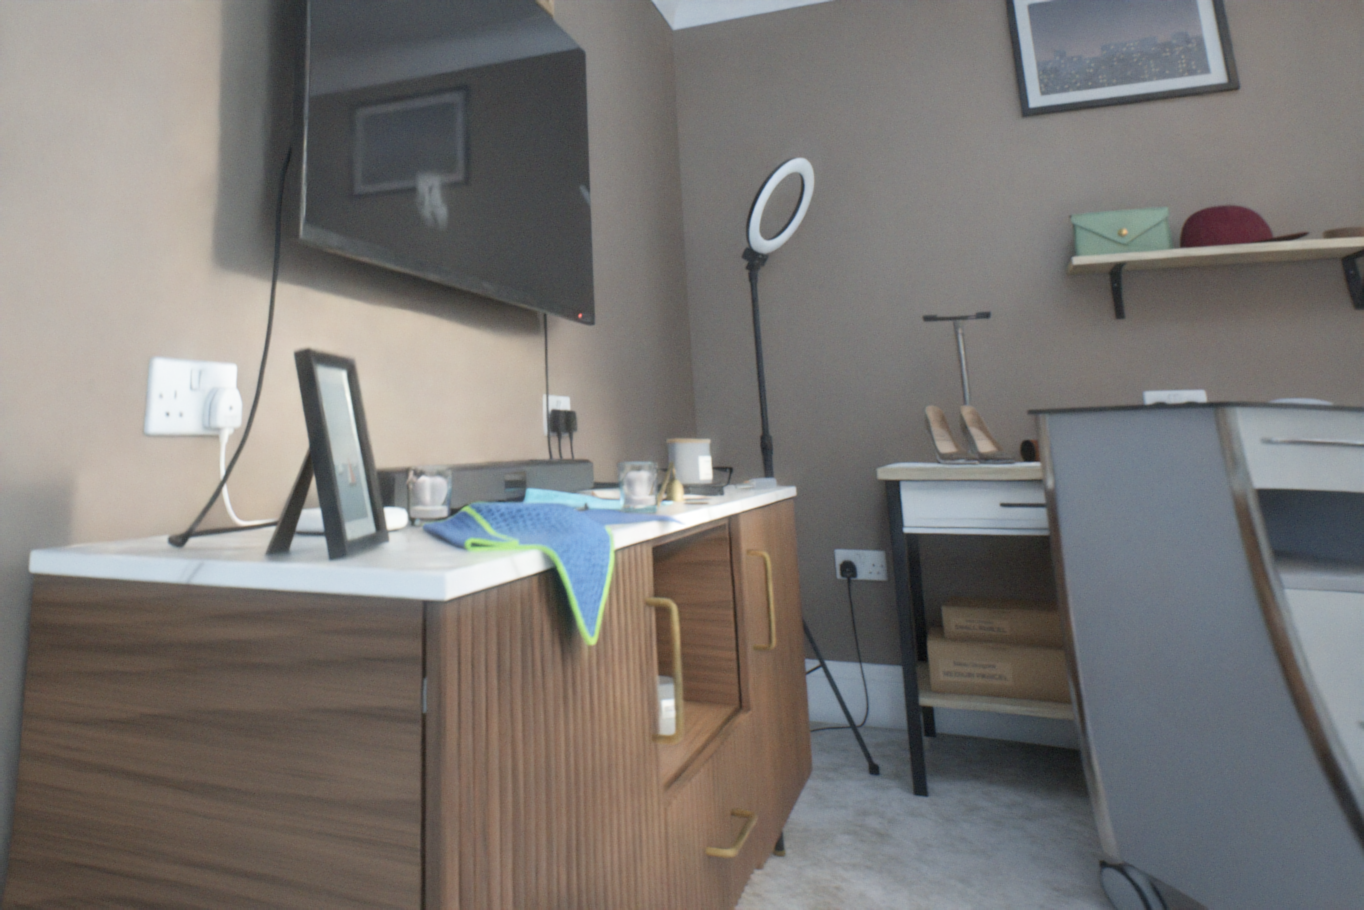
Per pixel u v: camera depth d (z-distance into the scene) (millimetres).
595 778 1013
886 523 3084
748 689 1669
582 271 2180
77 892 865
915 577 2953
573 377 2394
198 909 812
